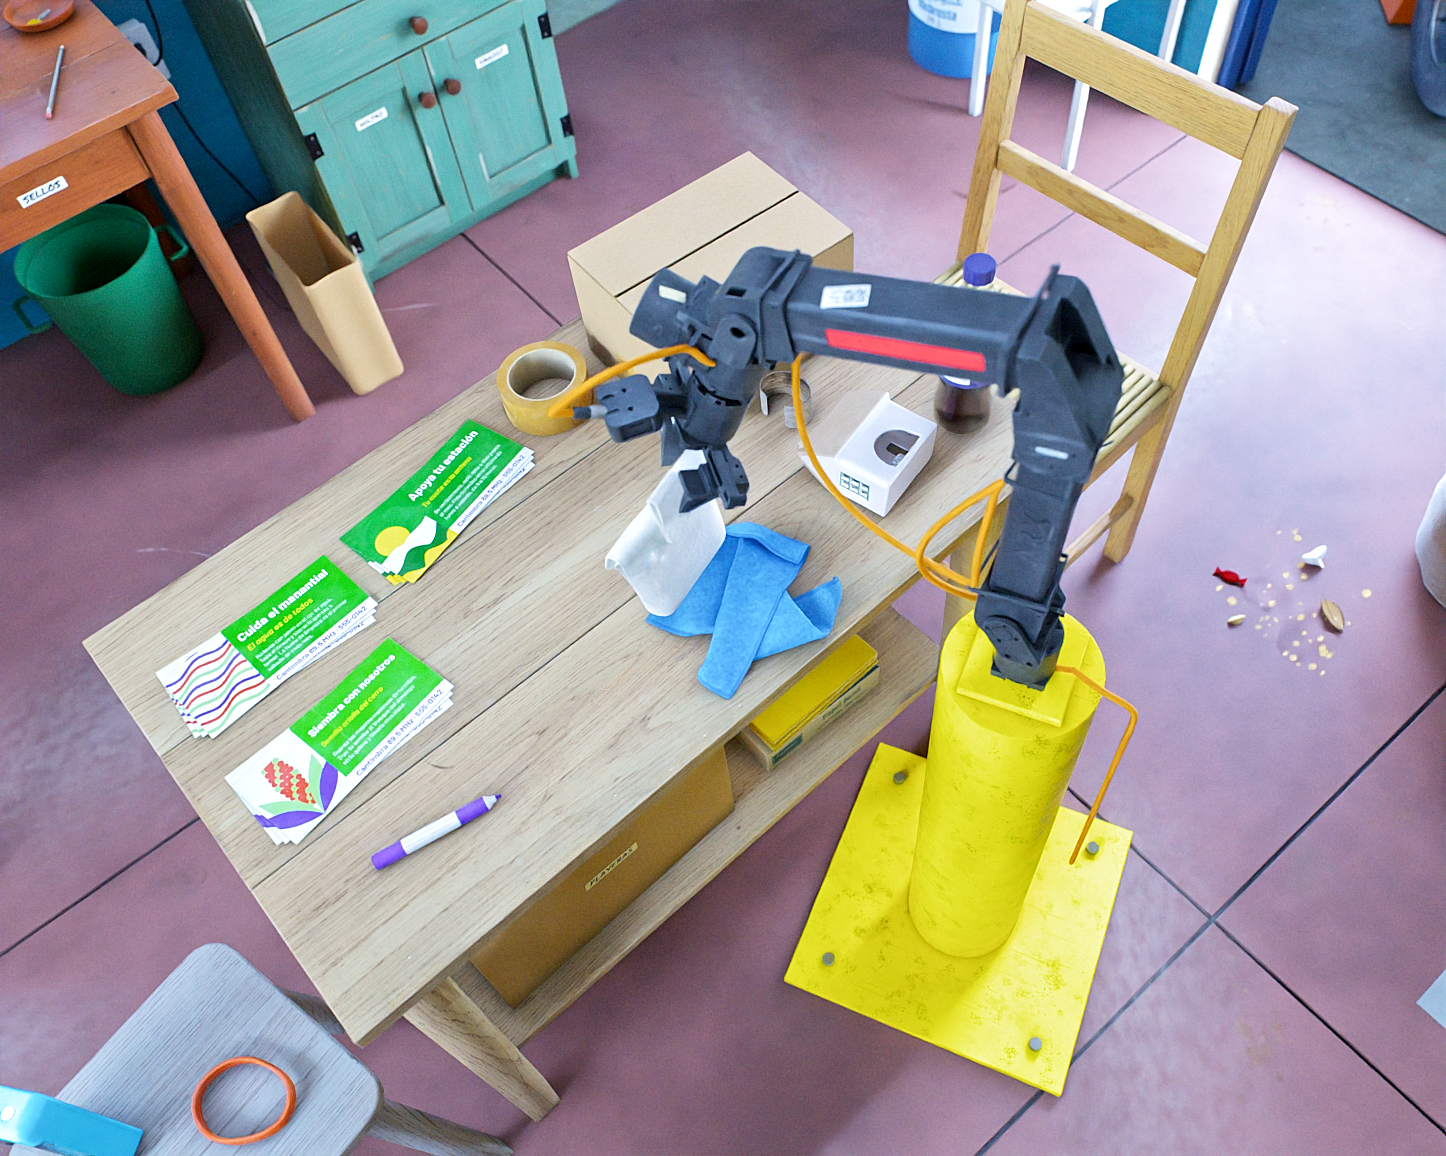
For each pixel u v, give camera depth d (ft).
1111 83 5.160
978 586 5.140
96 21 6.352
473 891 3.693
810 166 9.106
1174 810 6.178
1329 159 8.775
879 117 9.370
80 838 6.481
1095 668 3.946
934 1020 5.645
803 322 2.988
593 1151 5.476
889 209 8.788
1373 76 9.252
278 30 6.971
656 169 9.204
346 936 3.641
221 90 8.462
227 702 4.102
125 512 7.698
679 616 4.164
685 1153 5.447
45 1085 5.788
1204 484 7.275
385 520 4.485
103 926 6.204
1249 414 7.544
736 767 5.857
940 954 5.809
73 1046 5.881
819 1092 5.552
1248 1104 5.411
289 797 3.894
